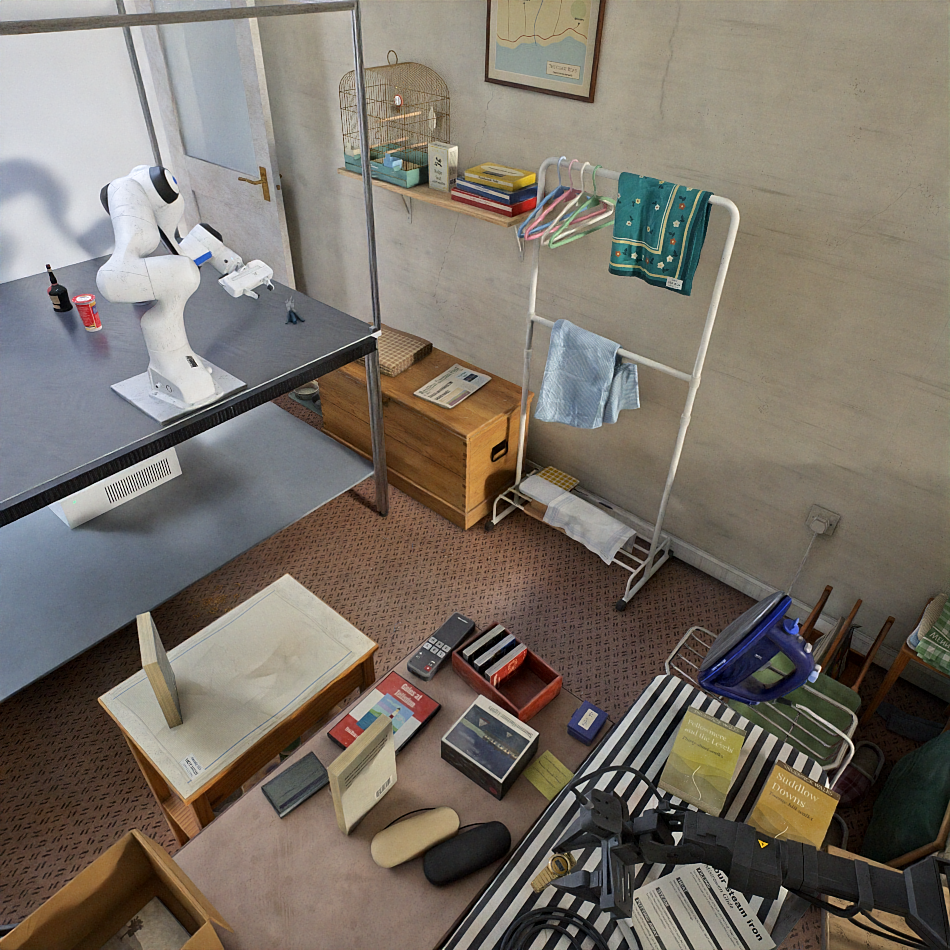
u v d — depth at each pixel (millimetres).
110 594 2320
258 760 1455
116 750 2141
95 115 2691
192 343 2366
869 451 2158
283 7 1741
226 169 3409
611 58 2128
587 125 2276
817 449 2265
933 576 2206
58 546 2486
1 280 2682
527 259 2682
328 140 3106
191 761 1360
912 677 2400
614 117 2205
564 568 2789
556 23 2180
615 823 886
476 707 1397
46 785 2052
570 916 1117
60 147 2647
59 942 1085
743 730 1352
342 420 3208
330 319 2535
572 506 2671
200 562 2444
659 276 2085
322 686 1499
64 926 1079
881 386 2048
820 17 1747
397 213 3030
